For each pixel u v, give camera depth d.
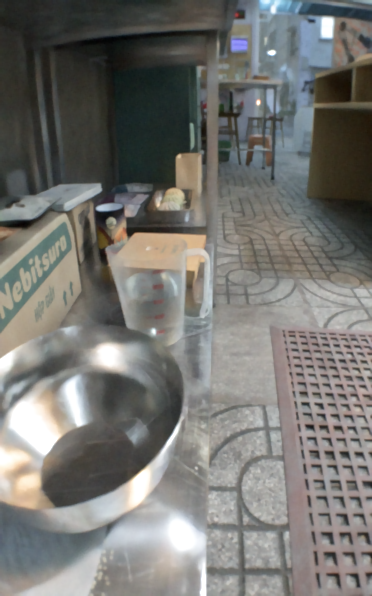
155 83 1.631
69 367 0.425
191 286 0.717
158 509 0.319
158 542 0.290
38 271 0.518
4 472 0.312
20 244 0.480
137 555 0.280
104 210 0.900
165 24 0.678
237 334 0.947
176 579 0.262
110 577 0.262
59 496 0.326
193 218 1.159
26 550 0.275
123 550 0.283
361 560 0.423
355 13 6.273
